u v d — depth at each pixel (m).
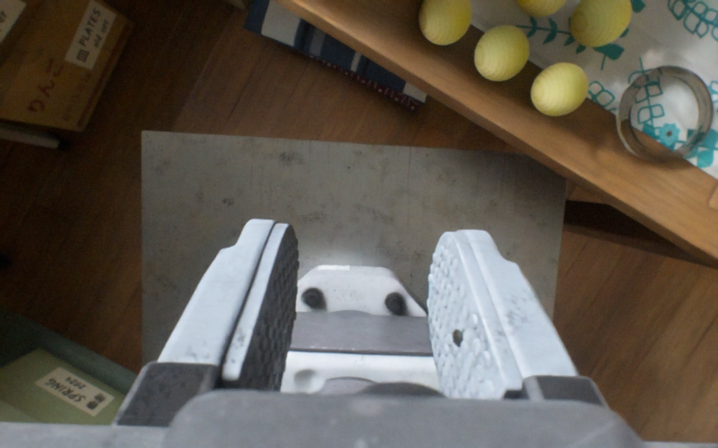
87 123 0.989
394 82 0.898
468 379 0.072
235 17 0.975
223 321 0.062
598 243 1.065
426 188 0.464
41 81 0.802
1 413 0.775
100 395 0.917
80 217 1.011
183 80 0.986
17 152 0.990
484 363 0.063
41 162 0.994
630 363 1.103
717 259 0.327
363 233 0.467
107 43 0.914
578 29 0.275
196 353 0.056
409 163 0.461
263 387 0.070
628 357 1.101
